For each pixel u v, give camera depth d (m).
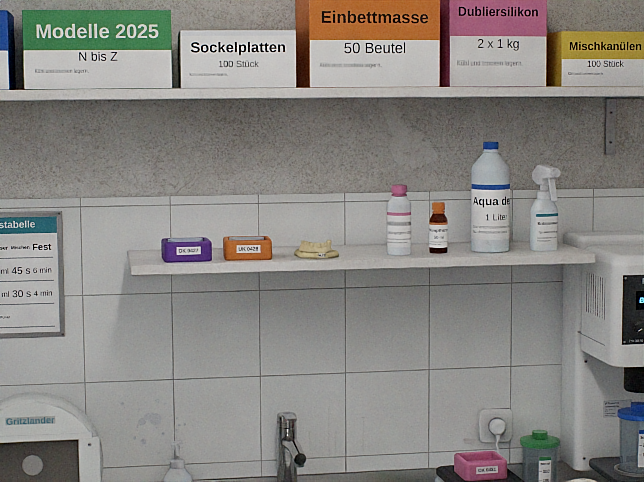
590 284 3.062
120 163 3.075
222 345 3.145
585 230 3.256
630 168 3.268
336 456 3.215
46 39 2.758
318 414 3.198
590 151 3.248
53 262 3.060
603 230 3.263
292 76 2.855
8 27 2.765
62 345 3.086
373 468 3.232
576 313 3.160
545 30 2.970
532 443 3.181
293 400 3.185
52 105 3.038
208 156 3.105
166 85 2.814
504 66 2.960
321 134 3.141
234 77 2.840
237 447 3.175
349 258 2.905
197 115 3.092
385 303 3.196
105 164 3.070
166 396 3.136
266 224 3.132
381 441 3.229
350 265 2.884
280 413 3.116
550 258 2.953
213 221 3.112
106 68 2.787
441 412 3.245
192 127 3.093
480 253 2.980
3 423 2.776
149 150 3.083
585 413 3.173
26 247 3.047
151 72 2.806
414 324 3.212
